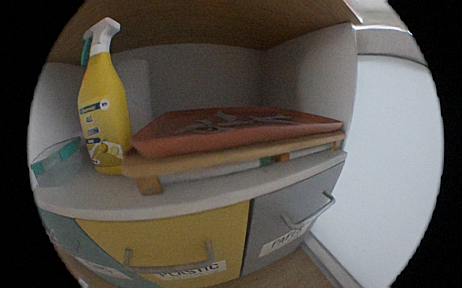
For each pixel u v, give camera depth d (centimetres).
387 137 17.6
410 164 11.1
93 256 8.5
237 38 32.9
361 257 18.9
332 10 11.4
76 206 6.6
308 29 21.7
